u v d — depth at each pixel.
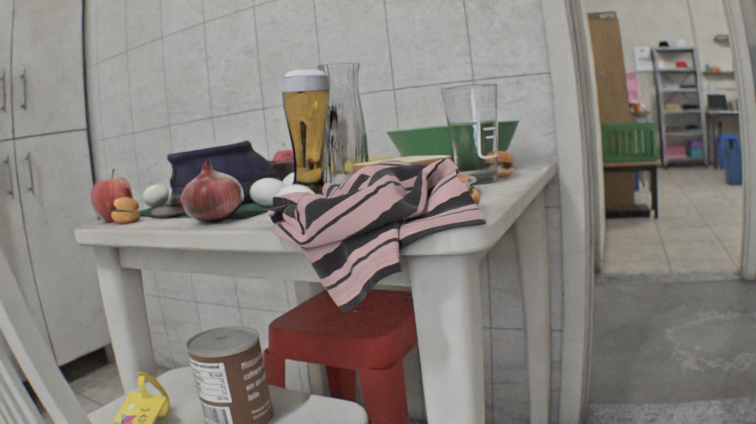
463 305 0.532
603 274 2.410
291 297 1.514
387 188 0.519
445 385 0.552
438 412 0.561
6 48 1.426
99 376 1.778
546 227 1.150
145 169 1.714
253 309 1.592
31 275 1.557
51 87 1.638
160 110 1.633
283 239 0.576
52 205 1.658
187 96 1.566
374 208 0.507
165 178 1.672
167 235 0.662
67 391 0.300
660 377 1.354
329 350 0.935
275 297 1.541
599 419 1.220
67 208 1.720
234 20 1.436
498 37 1.120
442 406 0.557
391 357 0.909
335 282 0.533
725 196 3.857
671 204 3.846
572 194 1.099
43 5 1.553
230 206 0.656
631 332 1.717
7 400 0.379
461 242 0.494
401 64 1.237
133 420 0.615
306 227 0.513
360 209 0.507
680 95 6.101
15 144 1.504
